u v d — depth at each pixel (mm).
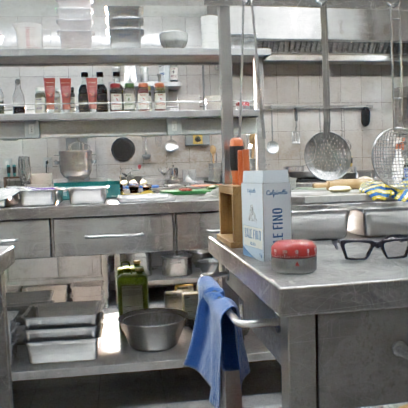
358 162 5150
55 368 2244
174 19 4802
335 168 1248
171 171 4747
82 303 2536
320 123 5003
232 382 1276
